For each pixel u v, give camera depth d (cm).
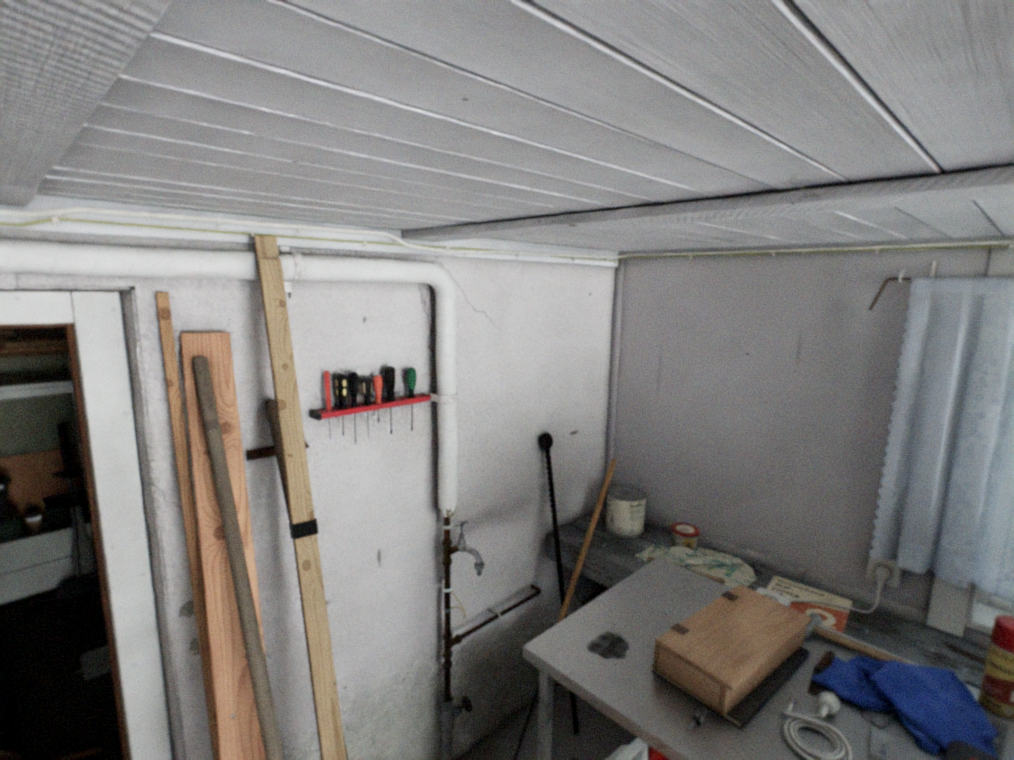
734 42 32.3
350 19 30.1
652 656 126.2
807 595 176.4
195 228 113.8
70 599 273.5
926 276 152.8
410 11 29.2
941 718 104.1
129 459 121.9
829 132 50.4
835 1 27.6
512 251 178.8
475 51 34.1
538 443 207.9
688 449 212.2
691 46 33.0
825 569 181.0
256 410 130.3
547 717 129.7
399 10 29.1
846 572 176.5
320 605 111.0
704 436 206.7
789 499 186.8
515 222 117.3
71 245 96.3
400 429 161.3
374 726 170.6
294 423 113.4
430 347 164.2
